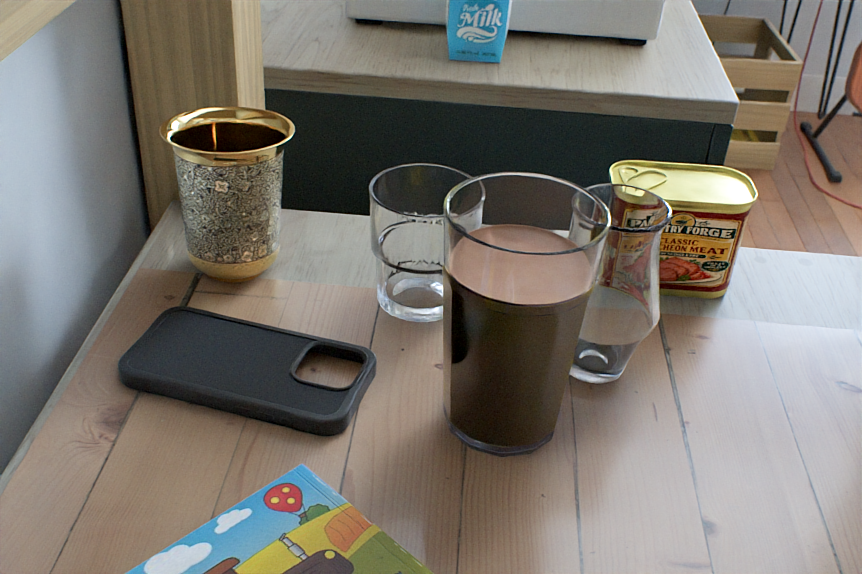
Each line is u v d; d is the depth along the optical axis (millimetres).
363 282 702
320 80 942
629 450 564
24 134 599
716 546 506
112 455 541
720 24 2667
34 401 646
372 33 1028
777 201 2393
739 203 656
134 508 509
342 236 754
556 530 510
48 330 659
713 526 517
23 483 521
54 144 643
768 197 2408
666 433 577
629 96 923
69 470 530
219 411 575
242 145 698
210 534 481
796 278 733
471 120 952
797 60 2386
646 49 1026
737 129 2666
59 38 636
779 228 2279
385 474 538
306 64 946
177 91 756
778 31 2766
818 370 635
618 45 1032
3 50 477
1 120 568
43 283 644
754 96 2683
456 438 565
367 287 697
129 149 784
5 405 605
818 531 518
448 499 525
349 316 662
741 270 739
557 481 540
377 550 477
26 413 636
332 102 954
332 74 937
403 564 471
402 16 1031
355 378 588
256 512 494
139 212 820
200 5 714
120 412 571
